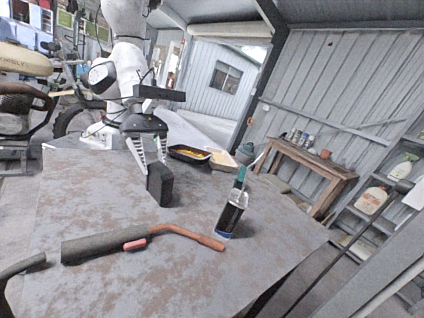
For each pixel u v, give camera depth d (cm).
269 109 301.3
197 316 28.1
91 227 35.6
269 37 301.0
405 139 161.7
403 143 186.6
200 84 635.3
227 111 770.2
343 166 226.1
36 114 249.8
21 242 103.7
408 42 185.4
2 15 625.7
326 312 52.8
